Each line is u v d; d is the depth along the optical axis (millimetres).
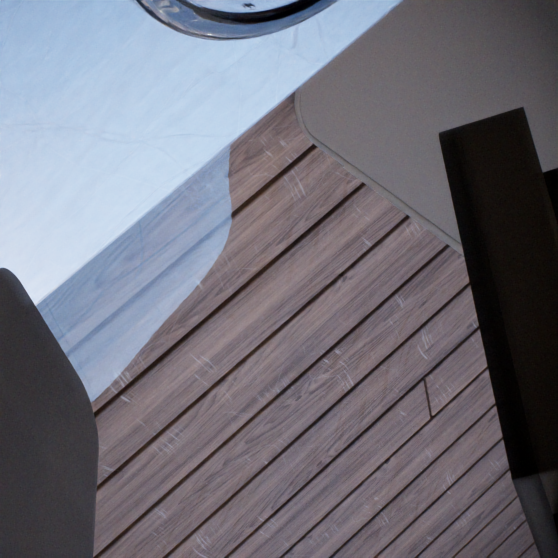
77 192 267
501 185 106
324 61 293
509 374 93
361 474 2585
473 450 2848
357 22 292
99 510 2095
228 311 2022
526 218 103
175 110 272
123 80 258
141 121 267
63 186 263
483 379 2692
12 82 241
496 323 97
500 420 91
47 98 249
